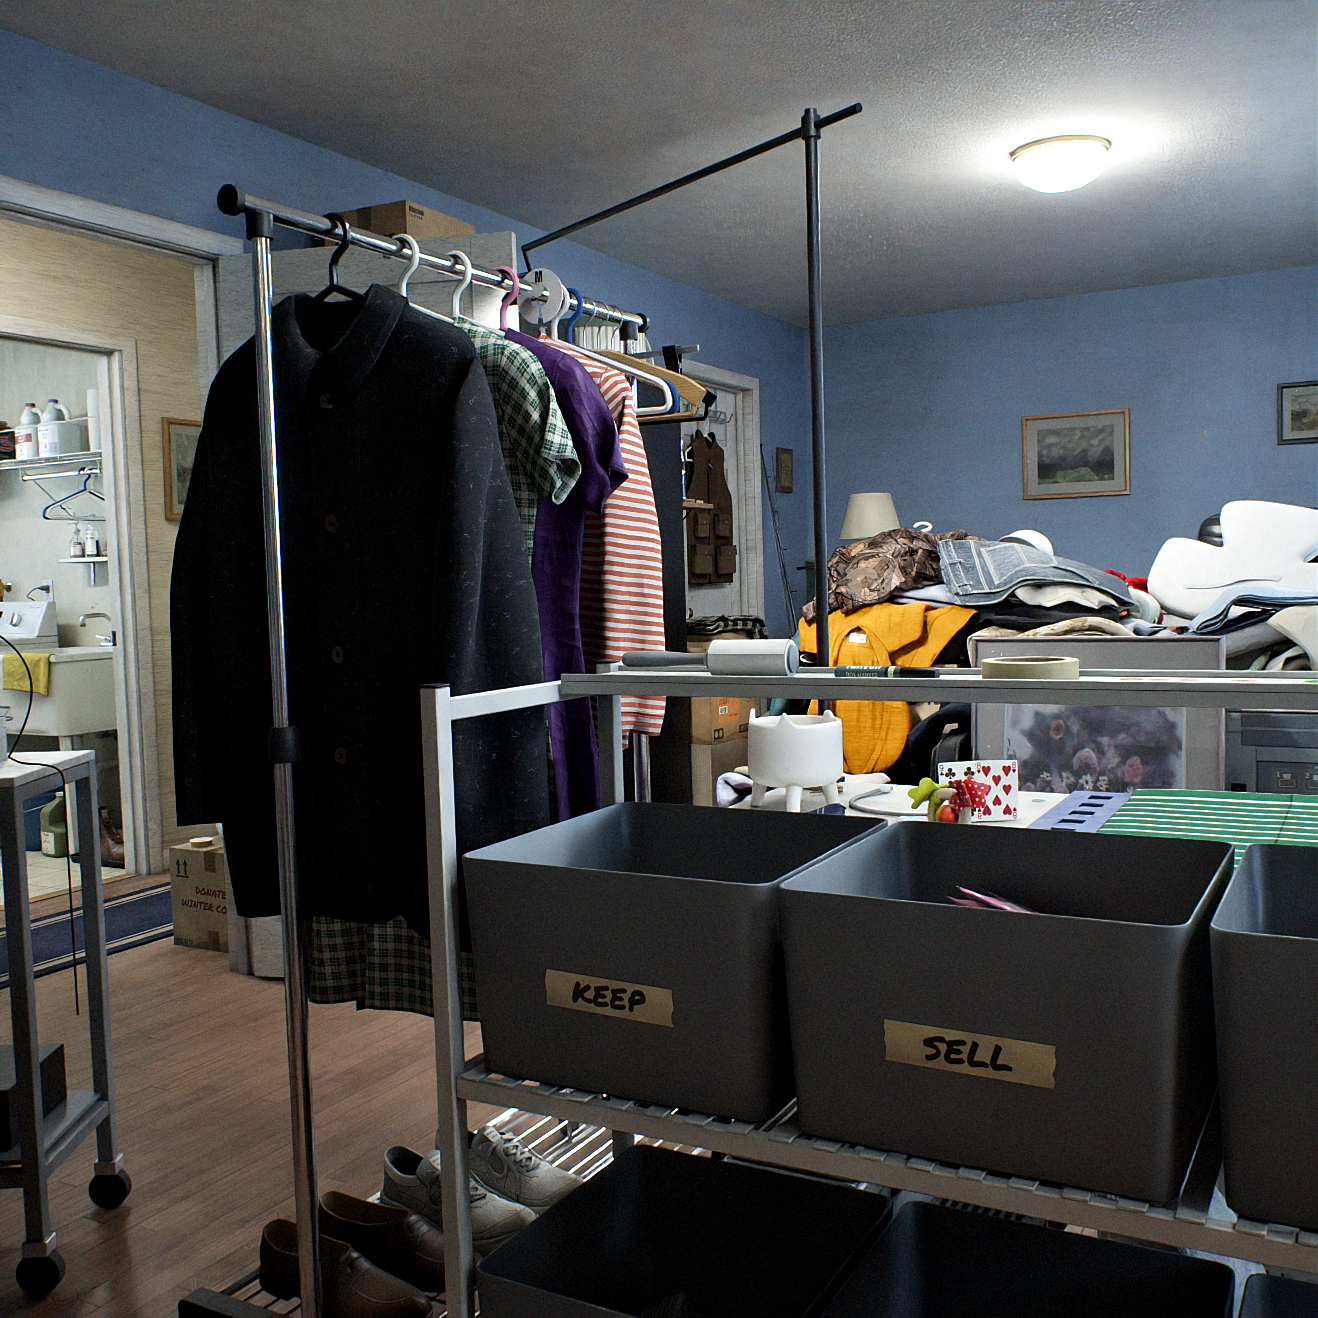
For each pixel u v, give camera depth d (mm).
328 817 1804
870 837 1525
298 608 1802
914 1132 1248
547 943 1436
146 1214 2368
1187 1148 1189
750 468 6719
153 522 5203
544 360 1894
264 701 1878
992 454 6814
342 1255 1800
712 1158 1784
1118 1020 1142
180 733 1867
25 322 4691
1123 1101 1148
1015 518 6780
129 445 5091
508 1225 1923
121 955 4055
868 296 6466
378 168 4230
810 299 2296
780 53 3385
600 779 1817
